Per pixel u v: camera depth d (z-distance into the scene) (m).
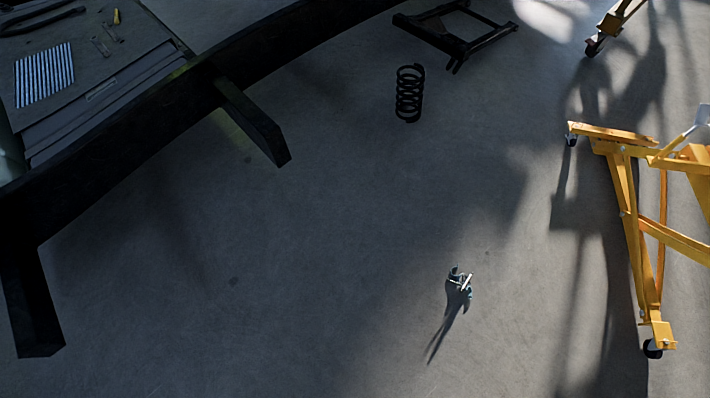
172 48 1.000
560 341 1.024
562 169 1.352
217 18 2.066
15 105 0.909
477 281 1.149
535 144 1.420
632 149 1.046
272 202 1.334
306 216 1.298
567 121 1.483
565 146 1.411
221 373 1.027
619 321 1.033
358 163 1.403
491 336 1.055
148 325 1.106
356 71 1.679
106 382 1.005
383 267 1.191
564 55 1.735
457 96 1.569
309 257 1.220
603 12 1.996
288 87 1.647
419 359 1.036
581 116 1.499
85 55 1.030
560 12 1.978
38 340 0.648
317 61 1.735
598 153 1.340
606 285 1.101
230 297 1.156
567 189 1.305
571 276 1.130
